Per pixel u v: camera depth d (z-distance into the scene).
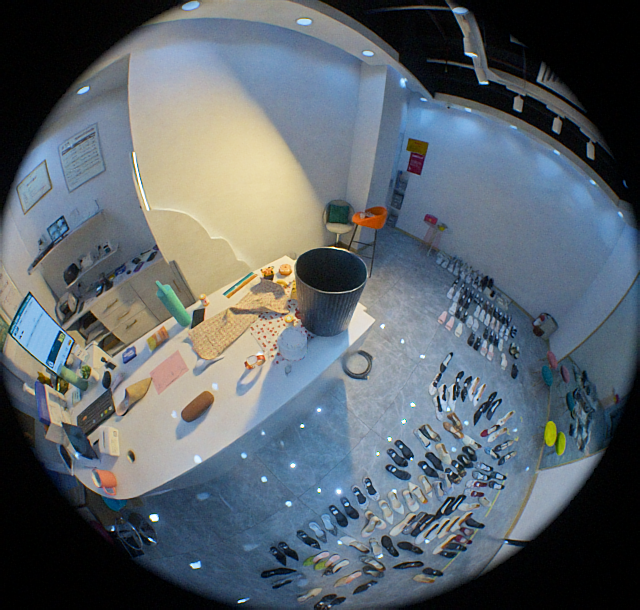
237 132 1.001
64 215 0.486
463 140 1.690
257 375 0.639
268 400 0.577
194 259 1.379
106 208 0.871
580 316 0.942
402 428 1.184
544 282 1.647
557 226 1.128
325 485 0.879
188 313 0.807
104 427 0.283
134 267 1.236
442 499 0.653
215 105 0.729
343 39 0.492
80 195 0.561
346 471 0.959
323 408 1.316
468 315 2.063
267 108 0.987
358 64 0.969
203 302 0.823
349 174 2.148
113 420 0.356
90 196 0.663
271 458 1.004
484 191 1.935
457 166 2.046
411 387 1.437
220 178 1.176
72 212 0.541
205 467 0.448
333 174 1.987
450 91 1.129
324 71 0.922
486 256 2.442
